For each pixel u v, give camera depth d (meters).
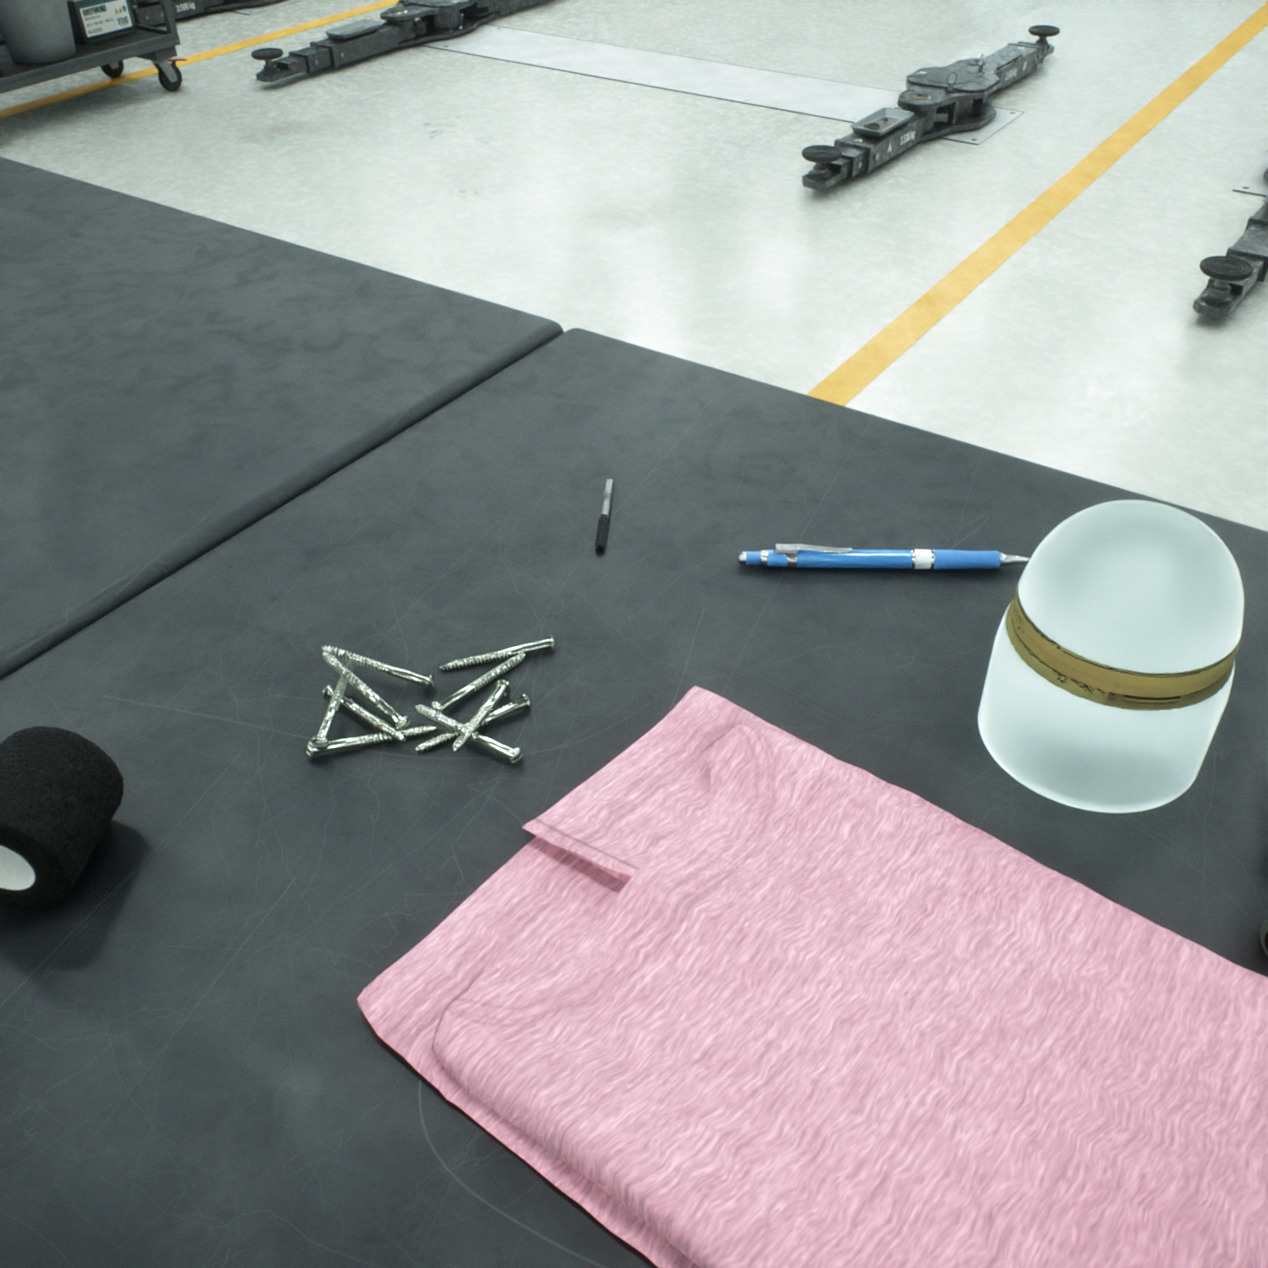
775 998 0.387
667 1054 0.373
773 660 0.533
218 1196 0.352
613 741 0.495
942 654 0.534
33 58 4.351
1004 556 0.576
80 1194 0.353
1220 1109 0.347
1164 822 0.457
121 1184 0.355
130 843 0.457
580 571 0.586
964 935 0.406
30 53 4.339
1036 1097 0.358
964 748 0.489
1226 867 0.440
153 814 0.468
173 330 0.801
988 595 0.566
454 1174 0.356
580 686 0.522
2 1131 0.369
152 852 0.453
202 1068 0.384
